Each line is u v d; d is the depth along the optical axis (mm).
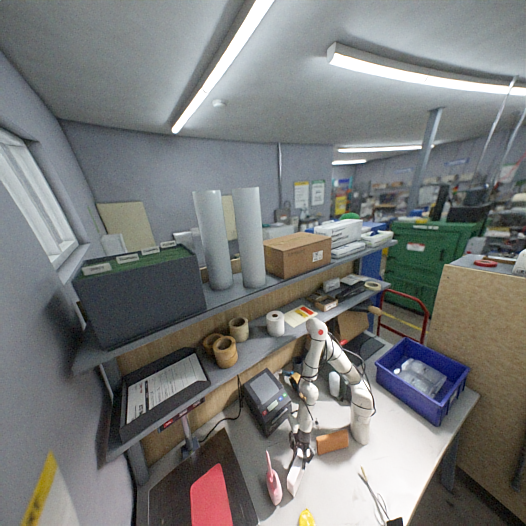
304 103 2283
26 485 455
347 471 1098
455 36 1677
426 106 3115
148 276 678
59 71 1651
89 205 2126
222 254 930
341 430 1152
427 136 3434
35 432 492
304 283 1534
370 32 1422
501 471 1506
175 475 1075
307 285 1559
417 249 3305
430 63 1953
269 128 3027
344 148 5491
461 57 1987
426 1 1309
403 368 1585
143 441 1129
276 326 1133
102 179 2779
